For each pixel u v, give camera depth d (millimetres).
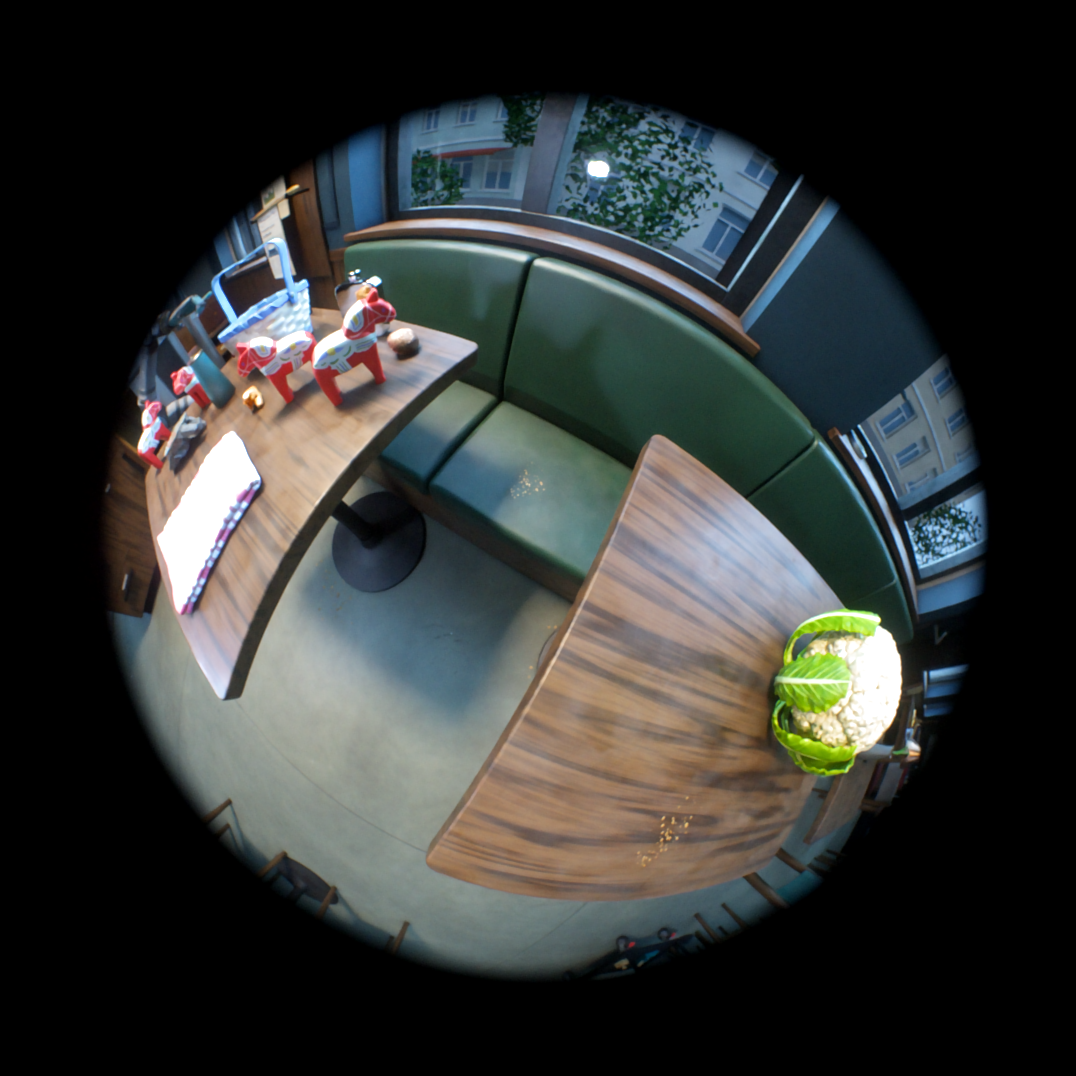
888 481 347
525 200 313
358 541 868
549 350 496
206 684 462
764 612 277
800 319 228
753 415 392
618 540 266
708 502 311
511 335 504
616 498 629
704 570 276
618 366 464
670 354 394
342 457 239
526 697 216
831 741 117
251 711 535
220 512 169
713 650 247
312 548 851
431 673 816
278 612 732
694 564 276
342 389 267
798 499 449
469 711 797
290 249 324
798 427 346
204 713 389
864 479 327
